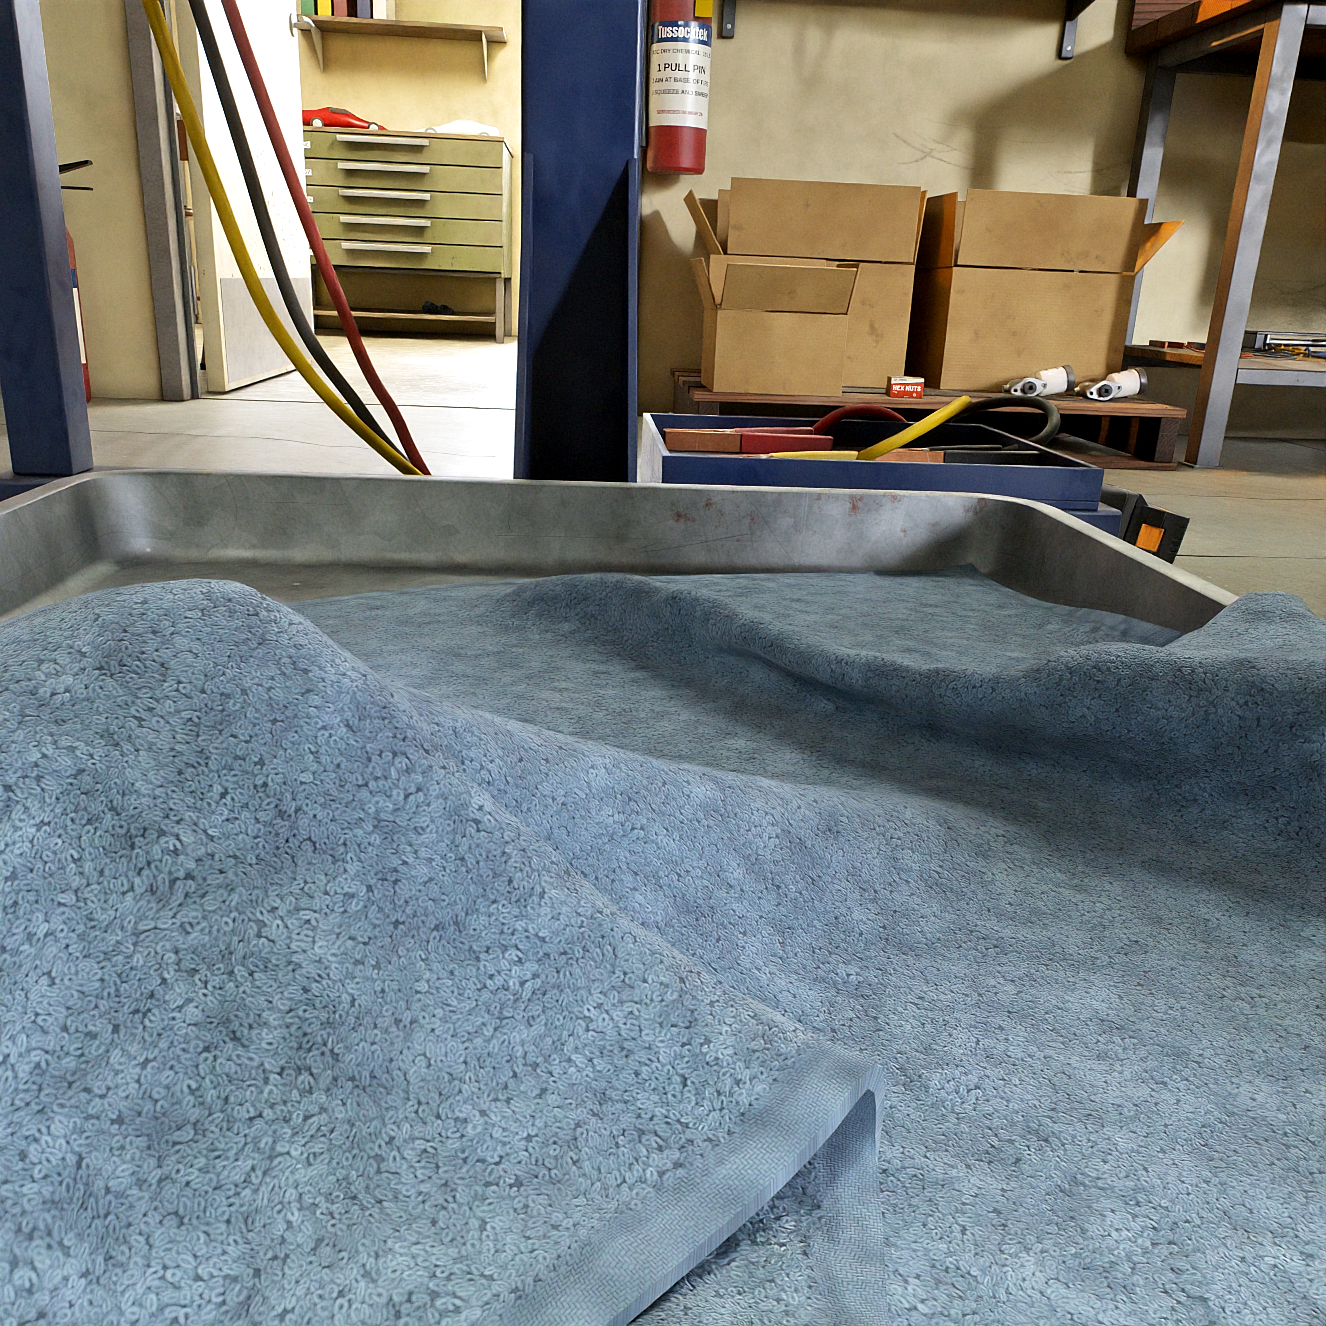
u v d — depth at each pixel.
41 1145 0.146
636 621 0.441
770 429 1.016
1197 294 2.795
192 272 2.719
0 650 0.180
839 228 2.323
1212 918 0.270
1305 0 2.068
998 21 2.567
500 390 3.230
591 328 0.754
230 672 0.184
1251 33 2.168
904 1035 0.222
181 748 0.174
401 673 0.409
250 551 0.570
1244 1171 0.191
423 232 5.170
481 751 0.222
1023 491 0.817
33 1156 0.145
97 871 0.161
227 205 0.762
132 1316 0.139
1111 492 1.407
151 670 0.180
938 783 0.334
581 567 0.581
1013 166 2.668
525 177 0.712
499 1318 0.142
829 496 0.590
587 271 0.742
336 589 0.527
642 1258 0.150
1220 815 0.312
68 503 0.519
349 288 5.917
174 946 0.160
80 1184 0.145
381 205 5.121
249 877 0.169
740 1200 0.158
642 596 0.438
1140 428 2.322
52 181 0.743
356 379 3.363
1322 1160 0.194
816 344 2.151
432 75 5.629
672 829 0.242
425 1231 0.150
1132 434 2.355
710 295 2.129
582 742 0.247
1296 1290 0.168
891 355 2.412
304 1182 0.151
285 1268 0.144
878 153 2.637
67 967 0.155
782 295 2.097
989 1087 0.209
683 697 0.397
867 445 1.054
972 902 0.269
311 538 0.572
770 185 2.290
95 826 0.163
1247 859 0.298
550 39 0.698
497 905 0.183
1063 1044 0.222
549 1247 0.151
